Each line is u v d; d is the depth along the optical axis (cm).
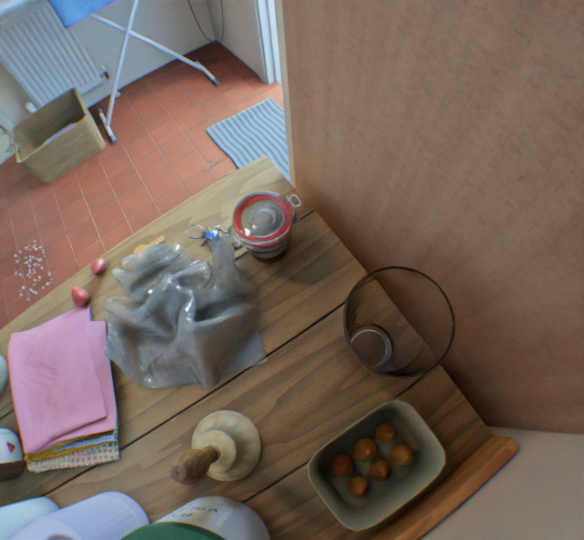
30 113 161.5
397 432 33.4
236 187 48.3
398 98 23.4
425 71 19.5
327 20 24.0
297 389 37.9
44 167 150.8
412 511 30.7
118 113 178.2
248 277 43.2
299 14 26.3
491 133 18.1
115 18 149.9
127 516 30.1
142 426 37.0
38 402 35.1
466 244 26.6
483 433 34.4
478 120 18.4
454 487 29.5
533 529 18.4
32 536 19.7
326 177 43.8
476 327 31.9
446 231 28.1
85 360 37.5
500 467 29.8
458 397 36.2
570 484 19.5
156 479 34.7
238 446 32.1
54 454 33.3
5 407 38.2
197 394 38.2
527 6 11.3
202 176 155.4
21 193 162.6
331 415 36.6
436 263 32.5
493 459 29.5
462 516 26.6
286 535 31.9
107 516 27.7
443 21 15.8
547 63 12.4
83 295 41.6
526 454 28.2
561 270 18.7
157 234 46.3
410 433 34.8
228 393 38.1
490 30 13.8
